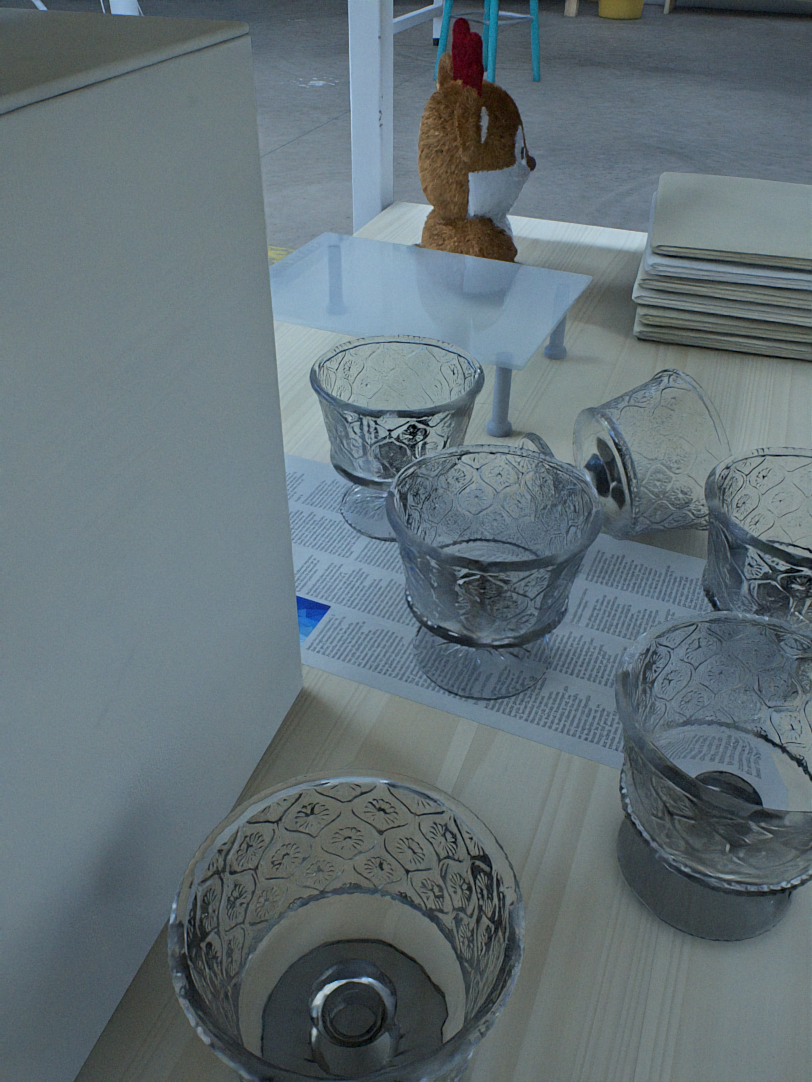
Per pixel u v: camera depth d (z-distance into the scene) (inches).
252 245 14.00
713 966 15.46
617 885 16.67
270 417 15.92
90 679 12.09
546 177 93.19
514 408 30.95
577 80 133.98
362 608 22.68
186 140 11.70
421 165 36.72
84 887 13.01
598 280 40.35
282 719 19.64
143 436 12.15
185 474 13.44
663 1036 14.53
